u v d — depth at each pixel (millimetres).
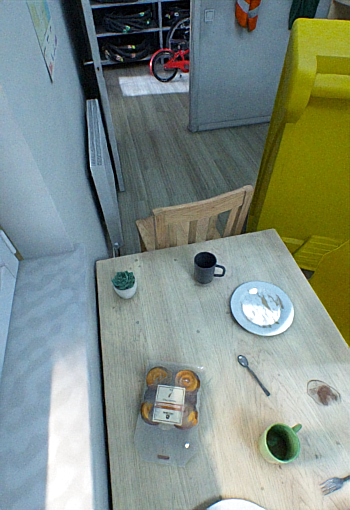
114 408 798
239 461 710
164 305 1003
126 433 758
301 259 1708
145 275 1088
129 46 4324
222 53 2711
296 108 992
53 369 636
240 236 1198
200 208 1083
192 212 1088
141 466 710
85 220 1157
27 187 669
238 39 2649
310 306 979
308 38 1084
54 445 543
